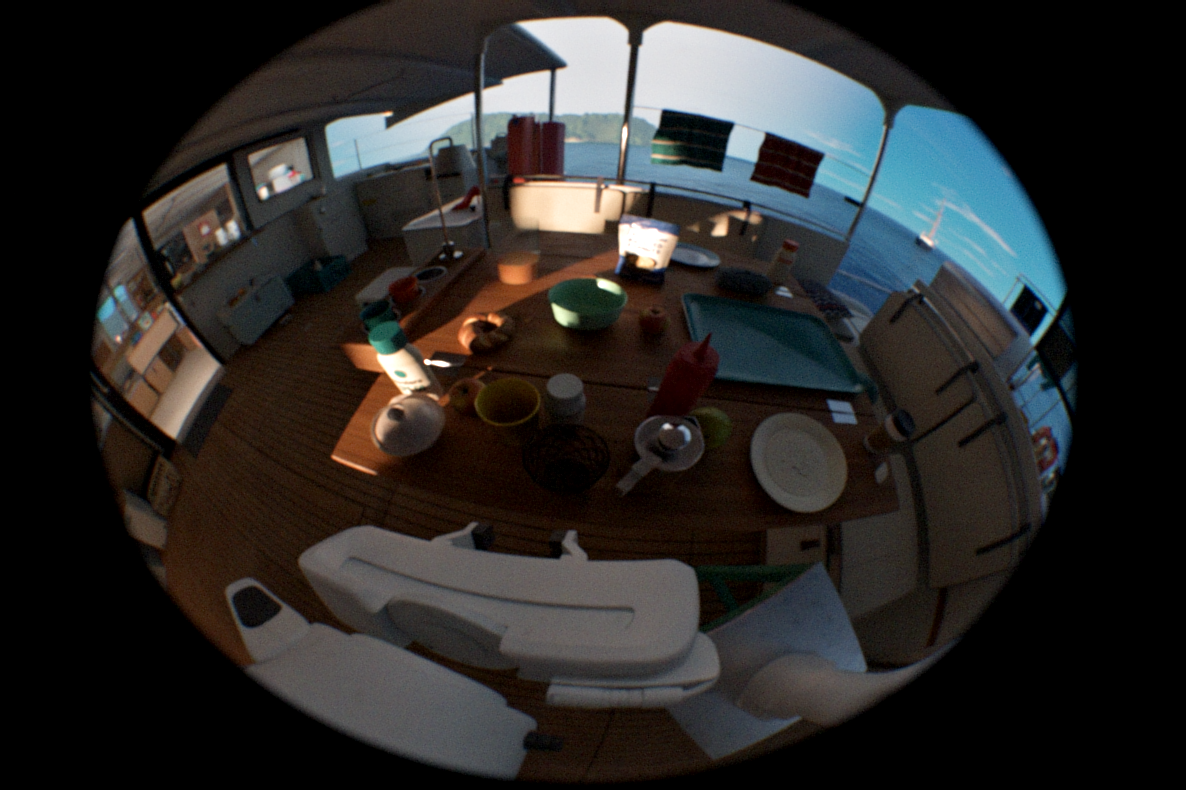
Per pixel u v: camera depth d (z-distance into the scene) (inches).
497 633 2.65
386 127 80.02
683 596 3.49
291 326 66.22
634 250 25.77
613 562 4.86
